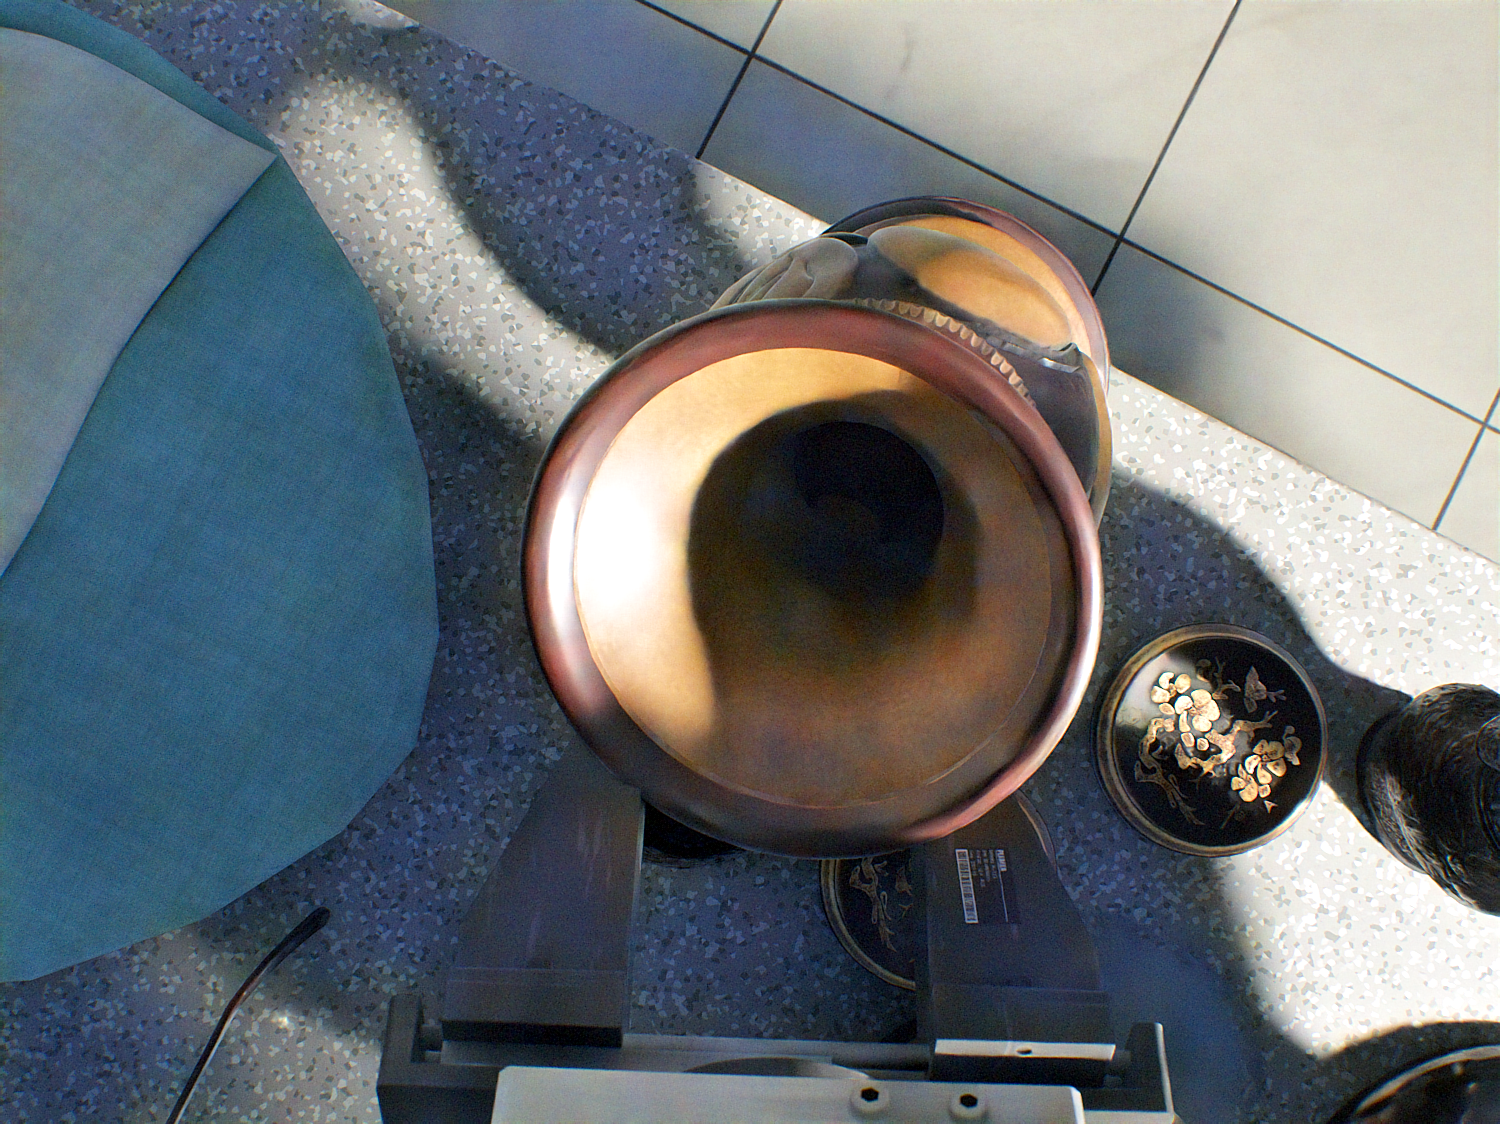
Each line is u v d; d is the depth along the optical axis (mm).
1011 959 401
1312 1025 685
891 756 430
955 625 436
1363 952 687
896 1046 392
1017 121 1619
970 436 406
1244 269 1616
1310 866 688
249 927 683
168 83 617
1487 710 611
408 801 685
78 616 609
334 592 611
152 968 682
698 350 399
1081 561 396
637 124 1615
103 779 607
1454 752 604
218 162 615
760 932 685
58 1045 680
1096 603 398
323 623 610
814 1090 309
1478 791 591
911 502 554
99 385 612
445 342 692
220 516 611
